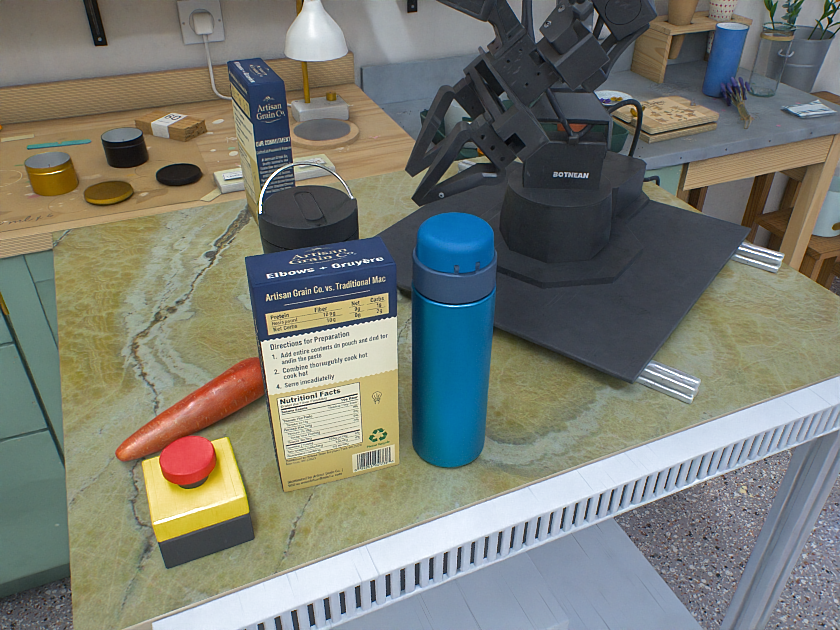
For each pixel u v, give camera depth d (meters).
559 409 0.702
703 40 2.012
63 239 0.966
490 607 1.006
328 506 0.604
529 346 0.783
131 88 1.504
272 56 1.598
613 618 1.267
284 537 0.579
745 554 1.650
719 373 0.748
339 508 0.602
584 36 0.526
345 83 1.674
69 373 0.742
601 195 0.840
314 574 0.555
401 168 1.297
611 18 0.545
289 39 1.287
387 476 0.631
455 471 0.636
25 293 1.151
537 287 0.830
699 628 1.253
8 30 1.386
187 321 0.817
